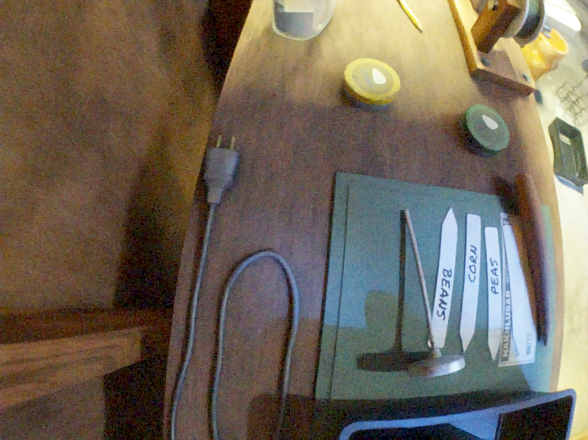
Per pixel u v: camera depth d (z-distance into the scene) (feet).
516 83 0.930
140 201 1.259
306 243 0.789
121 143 1.034
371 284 0.751
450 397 0.667
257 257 0.761
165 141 1.425
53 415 0.633
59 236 0.741
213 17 1.649
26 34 0.451
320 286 0.760
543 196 0.851
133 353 0.771
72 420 0.724
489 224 0.803
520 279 0.754
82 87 0.735
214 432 0.631
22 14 0.412
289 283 0.760
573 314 3.284
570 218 3.709
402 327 0.722
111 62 0.846
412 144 0.879
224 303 0.726
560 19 1.652
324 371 0.692
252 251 0.780
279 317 0.736
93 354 0.568
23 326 0.439
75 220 0.817
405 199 0.815
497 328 0.715
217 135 0.869
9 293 0.531
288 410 0.670
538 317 0.725
